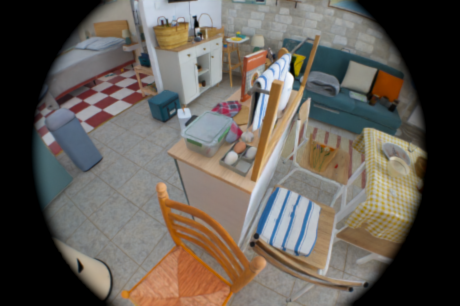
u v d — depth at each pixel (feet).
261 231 2.678
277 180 5.566
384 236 2.446
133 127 7.228
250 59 2.631
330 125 7.817
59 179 4.550
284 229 2.721
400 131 7.746
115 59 10.484
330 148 4.454
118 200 4.845
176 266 2.513
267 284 3.557
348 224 2.713
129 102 8.670
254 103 1.457
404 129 8.019
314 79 6.833
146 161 5.937
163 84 7.704
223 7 8.968
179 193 5.117
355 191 5.319
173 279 2.394
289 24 8.093
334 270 3.720
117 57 10.545
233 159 1.987
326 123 7.914
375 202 2.347
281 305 3.251
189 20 7.524
